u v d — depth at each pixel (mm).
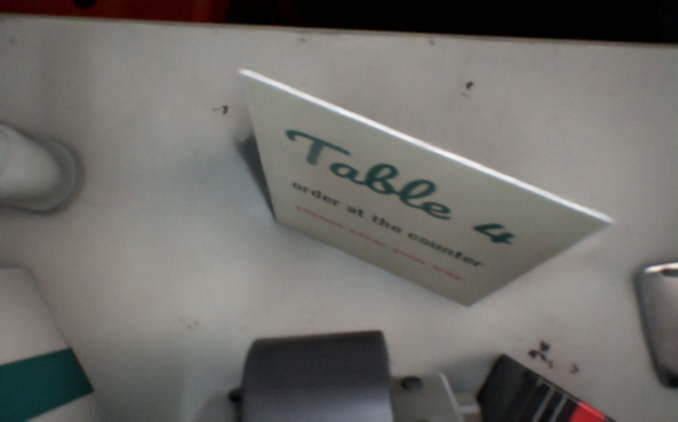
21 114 282
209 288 262
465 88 263
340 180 177
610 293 246
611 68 258
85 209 273
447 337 250
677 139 251
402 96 265
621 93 256
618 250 248
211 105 273
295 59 272
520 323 248
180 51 278
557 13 995
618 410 240
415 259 219
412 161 143
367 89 267
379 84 267
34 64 285
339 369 138
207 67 276
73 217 273
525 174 256
